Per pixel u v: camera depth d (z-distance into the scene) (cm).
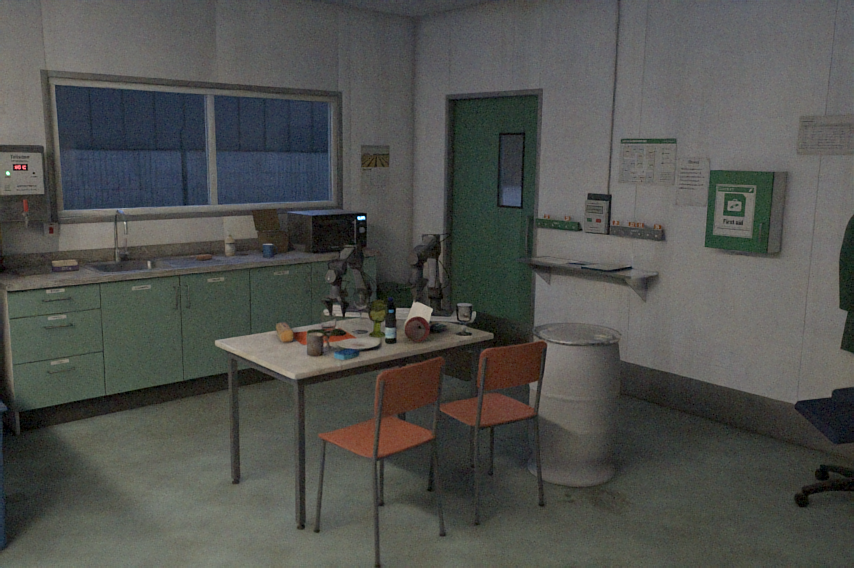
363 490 392.5
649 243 524.2
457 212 672.3
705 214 491.7
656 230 512.8
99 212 531.7
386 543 340.6
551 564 325.5
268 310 557.4
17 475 407.5
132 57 530.3
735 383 488.1
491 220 642.4
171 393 526.0
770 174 441.3
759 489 401.4
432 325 410.4
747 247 455.5
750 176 450.0
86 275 477.6
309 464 423.8
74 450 440.7
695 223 497.5
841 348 431.8
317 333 366.0
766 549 341.4
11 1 480.6
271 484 398.4
